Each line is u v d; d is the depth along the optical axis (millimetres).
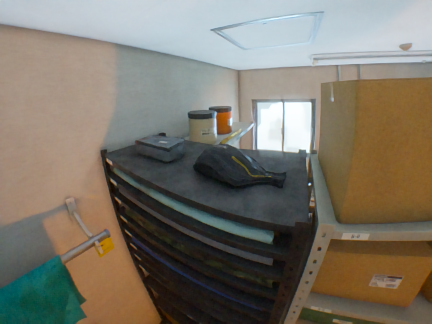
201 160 515
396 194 186
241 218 321
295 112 2202
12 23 307
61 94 515
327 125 455
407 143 185
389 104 206
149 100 985
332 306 194
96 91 671
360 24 544
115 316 418
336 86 361
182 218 425
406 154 185
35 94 415
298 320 286
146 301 627
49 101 466
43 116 439
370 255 198
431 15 318
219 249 387
